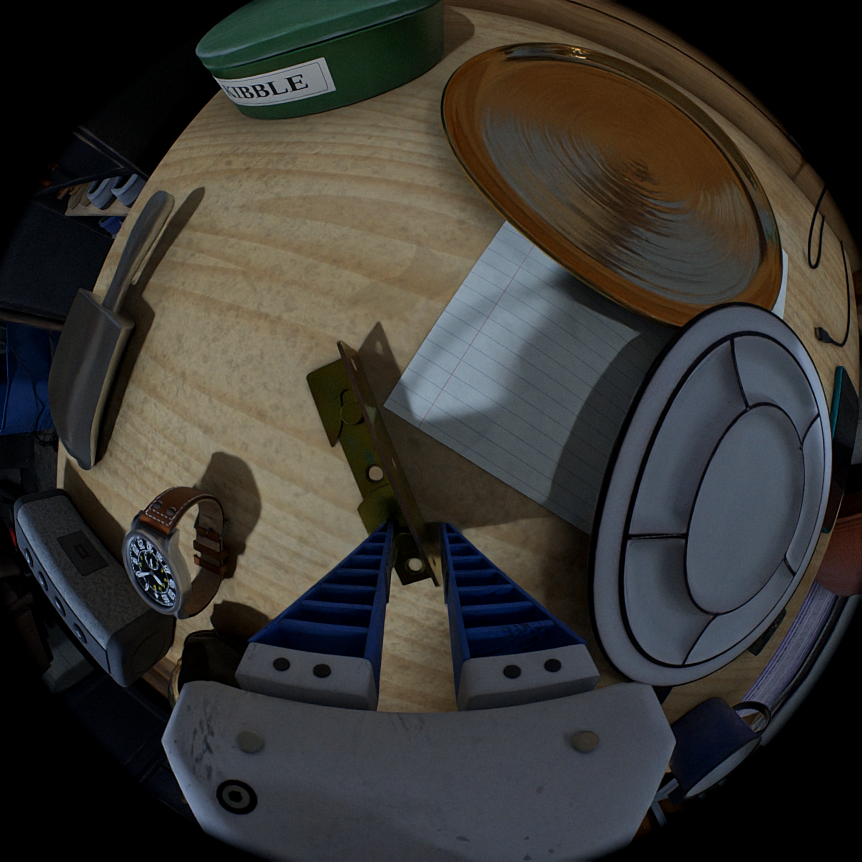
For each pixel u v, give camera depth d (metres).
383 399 0.167
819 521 0.132
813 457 0.139
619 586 0.140
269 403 0.170
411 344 0.166
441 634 0.170
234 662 0.147
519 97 0.155
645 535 0.140
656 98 0.146
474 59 0.140
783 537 0.140
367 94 0.155
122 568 0.171
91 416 0.174
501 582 0.114
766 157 0.141
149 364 0.173
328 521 0.170
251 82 0.117
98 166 0.149
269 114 0.156
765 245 0.144
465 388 0.164
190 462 0.173
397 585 0.170
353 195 0.164
